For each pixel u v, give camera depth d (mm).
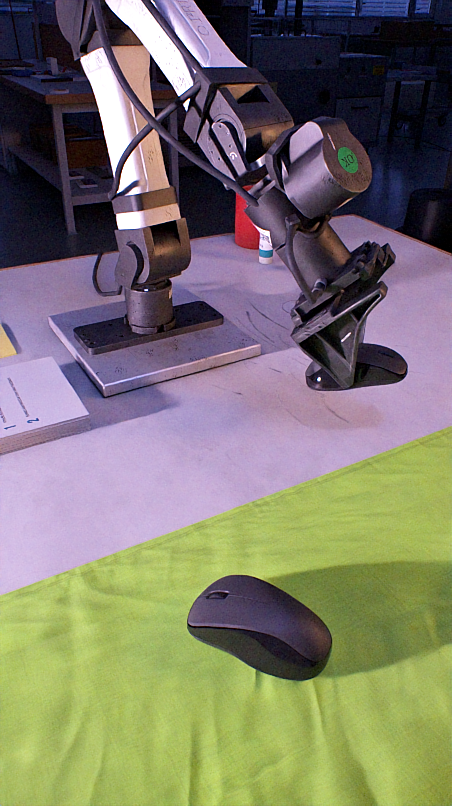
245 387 760
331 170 506
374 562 522
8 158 4754
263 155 554
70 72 4121
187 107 599
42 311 936
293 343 862
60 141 3340
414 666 440
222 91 557
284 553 530
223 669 436
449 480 616
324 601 488
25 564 515
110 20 657
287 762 383
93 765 380
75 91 3314
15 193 4355
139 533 548
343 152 518
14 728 398
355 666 440
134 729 399
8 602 481
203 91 557
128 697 417
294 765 382
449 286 1050
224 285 1036
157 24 595
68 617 471
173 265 766
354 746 393
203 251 1176
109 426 685
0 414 666
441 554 531
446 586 502
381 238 1263
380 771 380
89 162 4161
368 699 419
